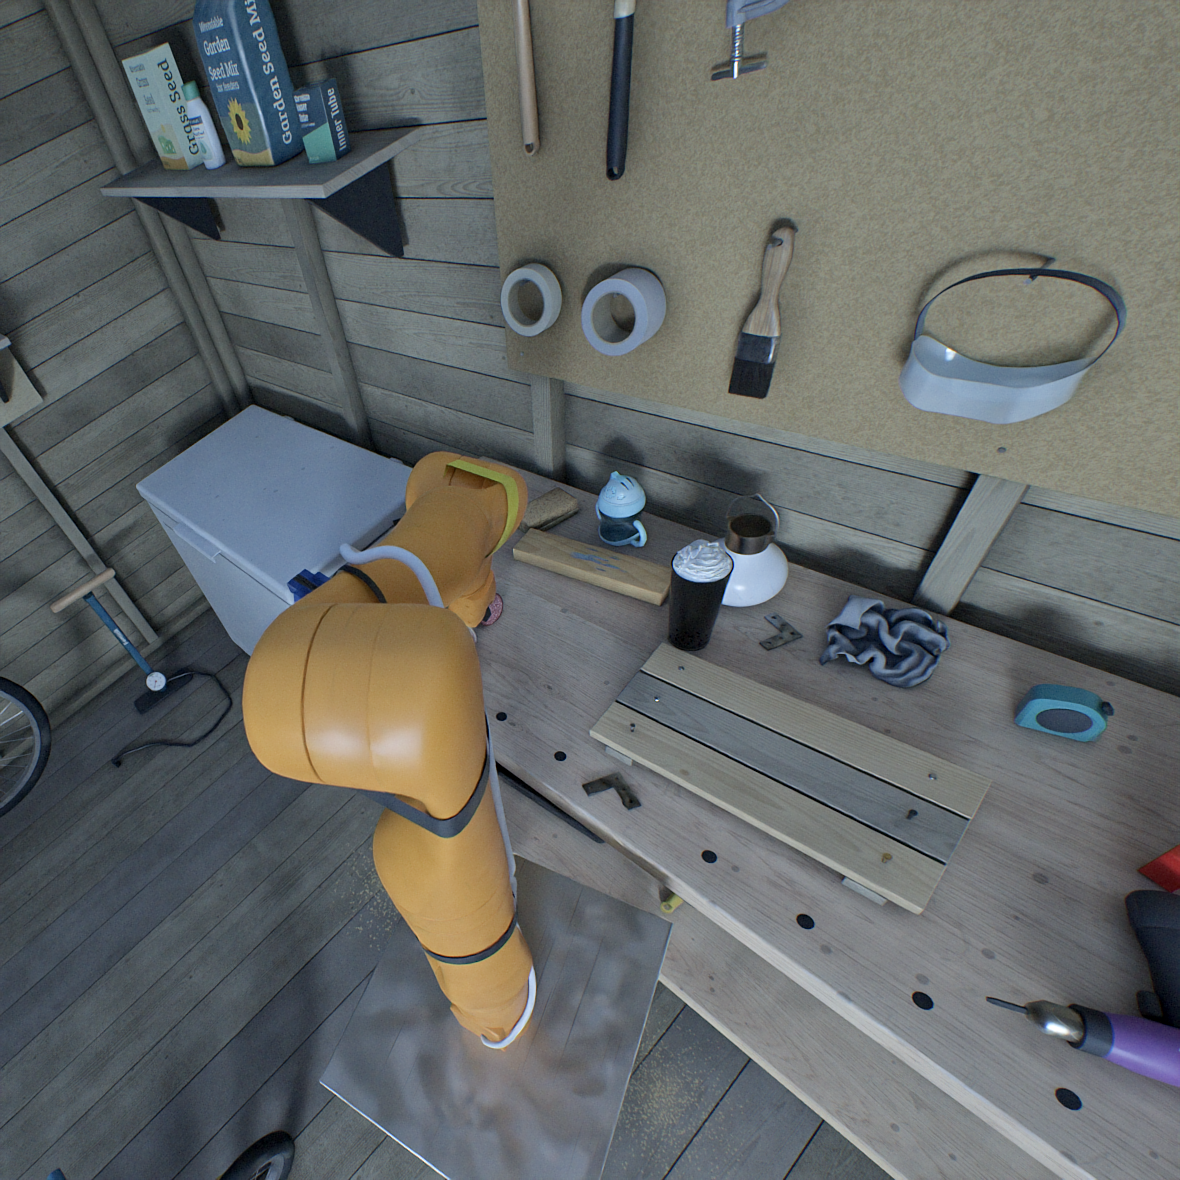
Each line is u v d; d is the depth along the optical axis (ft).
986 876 2.533
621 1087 2.429
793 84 2.394
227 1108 5.383
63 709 8.969
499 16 3.008
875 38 2.168
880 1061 3.834
